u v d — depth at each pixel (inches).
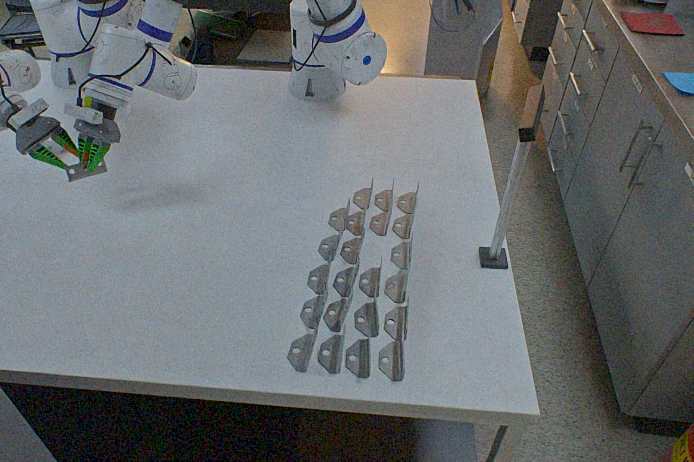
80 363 40.45
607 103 78.50
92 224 52.18
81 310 44.24
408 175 58.46
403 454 56.13
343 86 71.59
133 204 54.49
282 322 43.45
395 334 42.46
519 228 96.23
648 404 63.05
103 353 41.13
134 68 48.60
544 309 82.38
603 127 79.21
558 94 104.16
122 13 65.37
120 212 53.54
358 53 60.26
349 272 47.44
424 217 53.25
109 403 60.27
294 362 40.48
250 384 39.21
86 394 61.09
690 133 52.87
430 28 116.83
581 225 84.74
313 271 47.50
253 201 54.96
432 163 60.17
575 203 88.52
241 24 139.89
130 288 46.07
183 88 52.40
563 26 98.81
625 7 79.04
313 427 58.29
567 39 101.47
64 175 58.08
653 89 61.60
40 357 40.83
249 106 69.43
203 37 118.88
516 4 163.35
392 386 39.16
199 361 40.65
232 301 45.06
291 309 44.45
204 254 49.20
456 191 56.40
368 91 72.65
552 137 105.60
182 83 52.05
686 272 53.52
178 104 69.71
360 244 48.42
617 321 68.40
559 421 68.68
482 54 116.18
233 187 56.68
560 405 70.36
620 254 69.33
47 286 46.18
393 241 50.64
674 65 64.64
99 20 63.79
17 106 47.27
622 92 73.42
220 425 58.40
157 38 53.61
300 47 67.05
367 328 42.89
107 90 47.60
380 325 43.28
